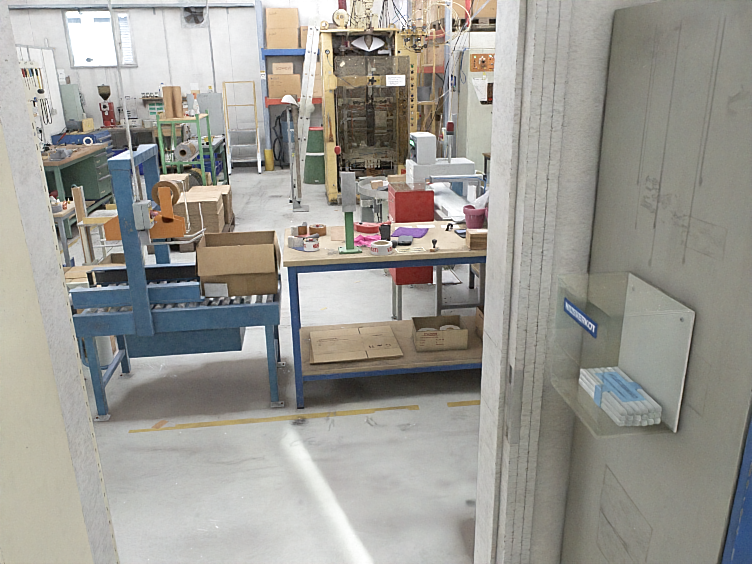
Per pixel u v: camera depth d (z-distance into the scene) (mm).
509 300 1279
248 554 2397
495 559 1496
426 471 2870
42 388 1092
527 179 1152
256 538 2478
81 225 4611
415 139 4465
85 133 8643
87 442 1425
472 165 4516
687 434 936
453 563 2333
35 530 1047
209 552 2410
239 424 3285
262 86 11252
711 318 865
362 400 3499
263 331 4459
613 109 1099
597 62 1111
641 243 1033
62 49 11241
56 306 1295
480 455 1585
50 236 1285
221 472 2892
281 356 4061
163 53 11467
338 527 2529
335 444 3092
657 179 976
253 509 2643
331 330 3843
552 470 1390
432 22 9471
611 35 1099
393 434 3167
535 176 1152
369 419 3307
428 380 3709
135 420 3342
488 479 1523
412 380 3713
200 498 2718
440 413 3351
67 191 8130
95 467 1467
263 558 2375
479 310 3718
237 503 2682
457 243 3375
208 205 6350
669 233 952
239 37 11538
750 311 788
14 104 1156
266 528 2531
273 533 2503
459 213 4005
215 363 3981
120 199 2943
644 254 1026
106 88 11539
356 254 3210
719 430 862
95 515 1449
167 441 3145
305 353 3585
